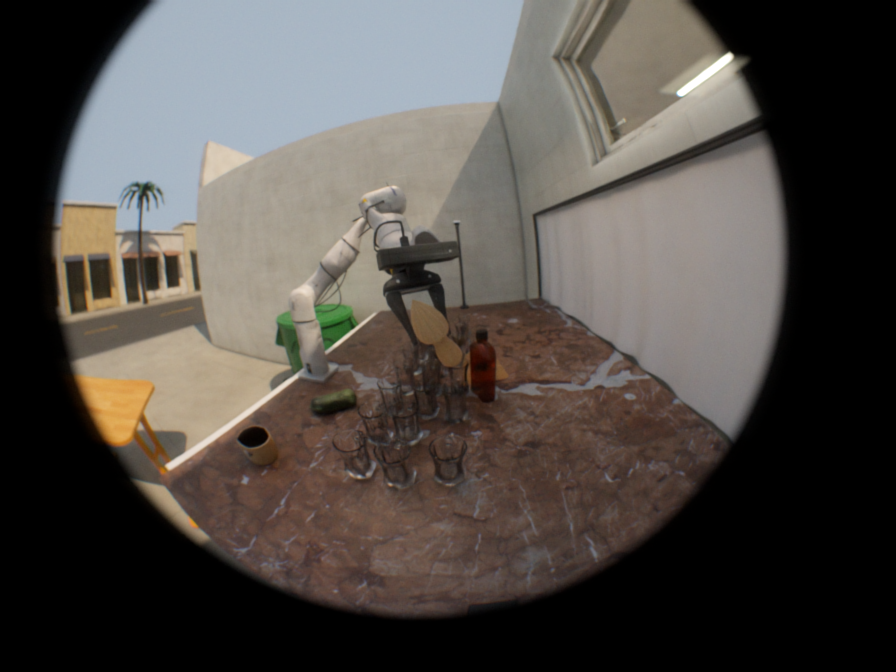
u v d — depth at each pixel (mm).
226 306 2567
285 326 1496
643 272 485
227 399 1430
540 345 813
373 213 456
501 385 605
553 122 1027
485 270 2064
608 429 284
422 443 407
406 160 2133
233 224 2488
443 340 323
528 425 404
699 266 240
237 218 2472
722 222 157
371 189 2189
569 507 141
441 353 333
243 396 1564
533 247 1751
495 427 427
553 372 601
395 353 941
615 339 619
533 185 1566
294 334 1502
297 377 717
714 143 122
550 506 162
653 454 136
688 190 257
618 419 295
